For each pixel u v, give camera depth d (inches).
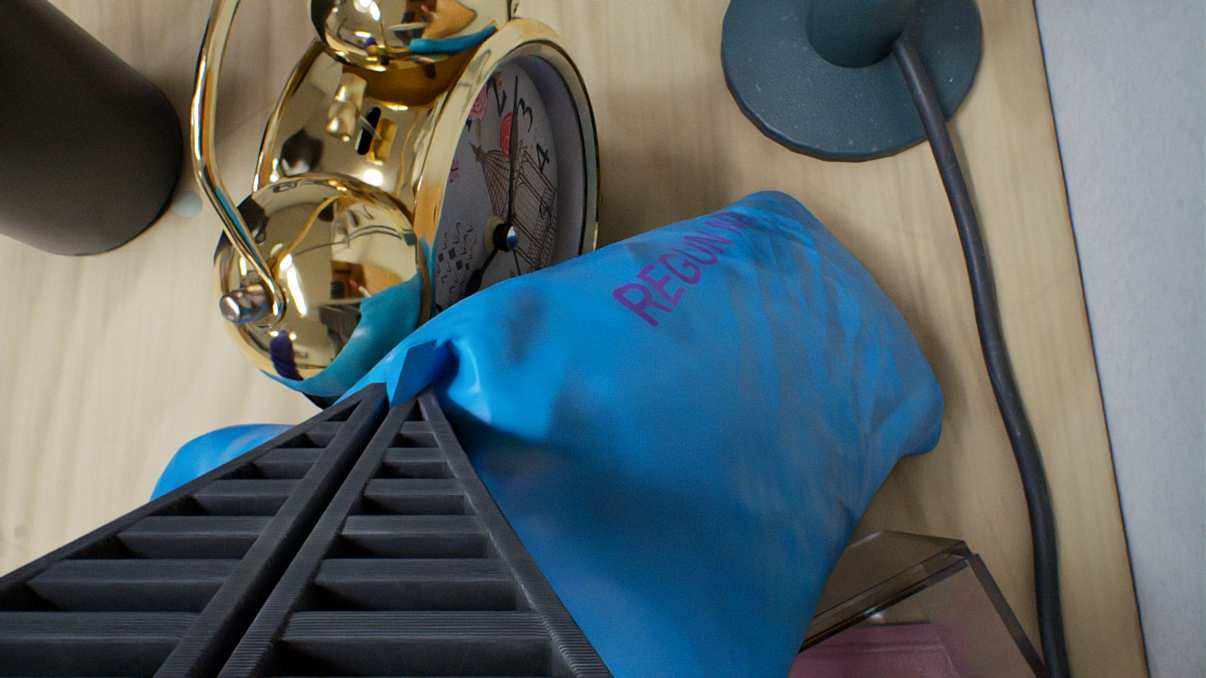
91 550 3.36
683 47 11.37
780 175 10.85
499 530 3.41
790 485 6.25
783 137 10.73
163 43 12.21
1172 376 8.70
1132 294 9.36
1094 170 10.01
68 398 11.20
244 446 6.84
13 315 11.54
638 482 5.22
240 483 3.84
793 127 10.68
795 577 6.06
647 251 6.60
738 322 6.51
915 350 8.71
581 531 5.18
